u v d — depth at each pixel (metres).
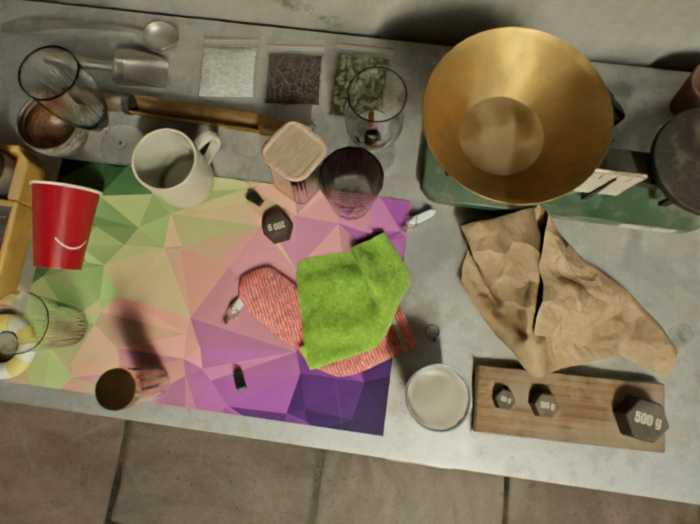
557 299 0.607
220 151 0.709
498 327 0.632
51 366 0.659
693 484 0.617
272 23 0.752
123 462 1.455
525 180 0.533
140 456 1.456
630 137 0.697
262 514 1.420
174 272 0.677
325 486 1.430
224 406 0.644
